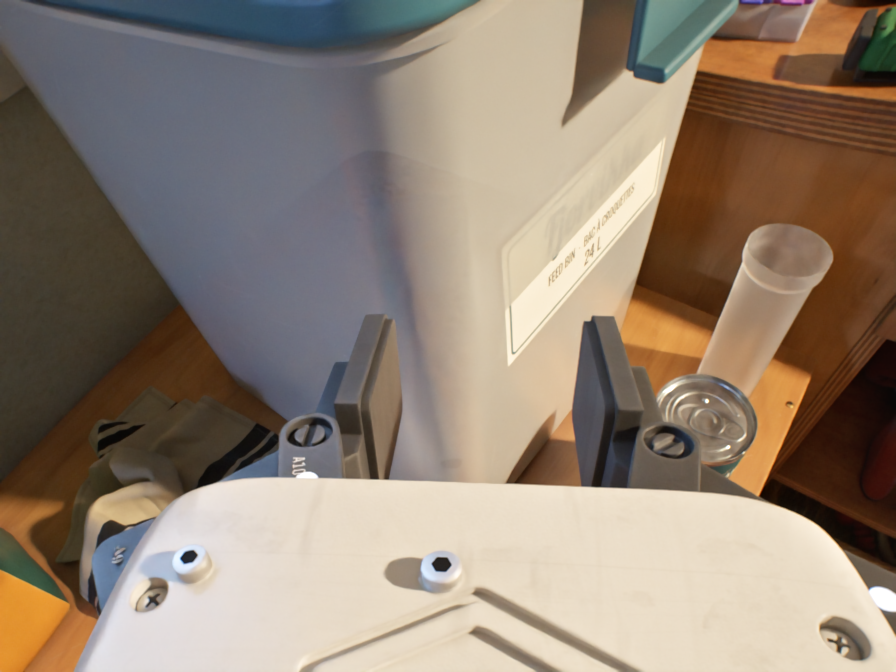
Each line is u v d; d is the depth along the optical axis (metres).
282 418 0.534
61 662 0.448
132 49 0.196
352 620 0.064
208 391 0.568
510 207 0.470
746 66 0.382
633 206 0.322
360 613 0.065
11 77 0.405
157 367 0.599
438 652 0.061
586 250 0.299
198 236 0.307
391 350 0.141
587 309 0.363
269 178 0.494
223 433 0.535
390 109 0.500
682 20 0.195
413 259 0.392
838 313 0.490
